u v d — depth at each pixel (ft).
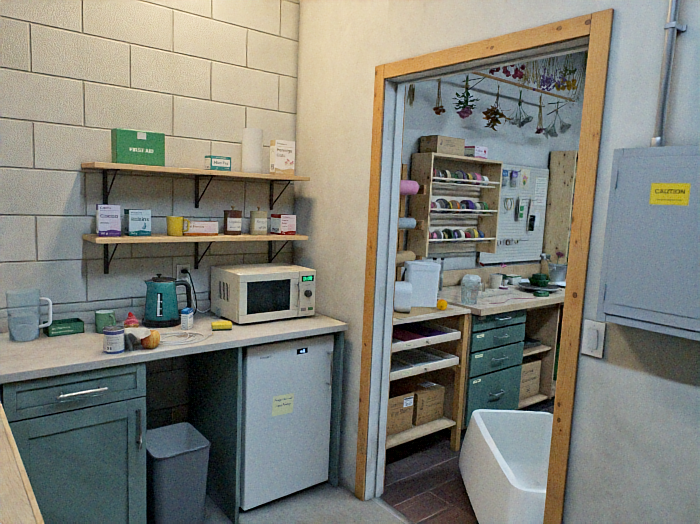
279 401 8.505
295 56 9.898
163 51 8.415
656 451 5.307
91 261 8.139
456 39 7.027
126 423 6.899
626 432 5.528
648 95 5.220
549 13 5.990
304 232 10.029
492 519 7.504
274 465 8.603
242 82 9.308
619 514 5.623
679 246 4.771
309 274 9.104
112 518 6.941
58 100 7.601
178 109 8.674
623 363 5.520
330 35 9.139
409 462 10.343
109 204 7.912
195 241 8.308
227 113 9.206
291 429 8.726
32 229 7.599
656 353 5.266
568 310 5.914
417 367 9.904
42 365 6.217
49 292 7.834
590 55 5.599
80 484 6.636
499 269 14.567
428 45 7.413
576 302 5.837
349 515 8.537
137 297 8.639
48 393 6.280
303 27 9.758
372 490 9.035
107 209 7.718
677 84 5.018
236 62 9.193
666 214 4.843
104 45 7.882
